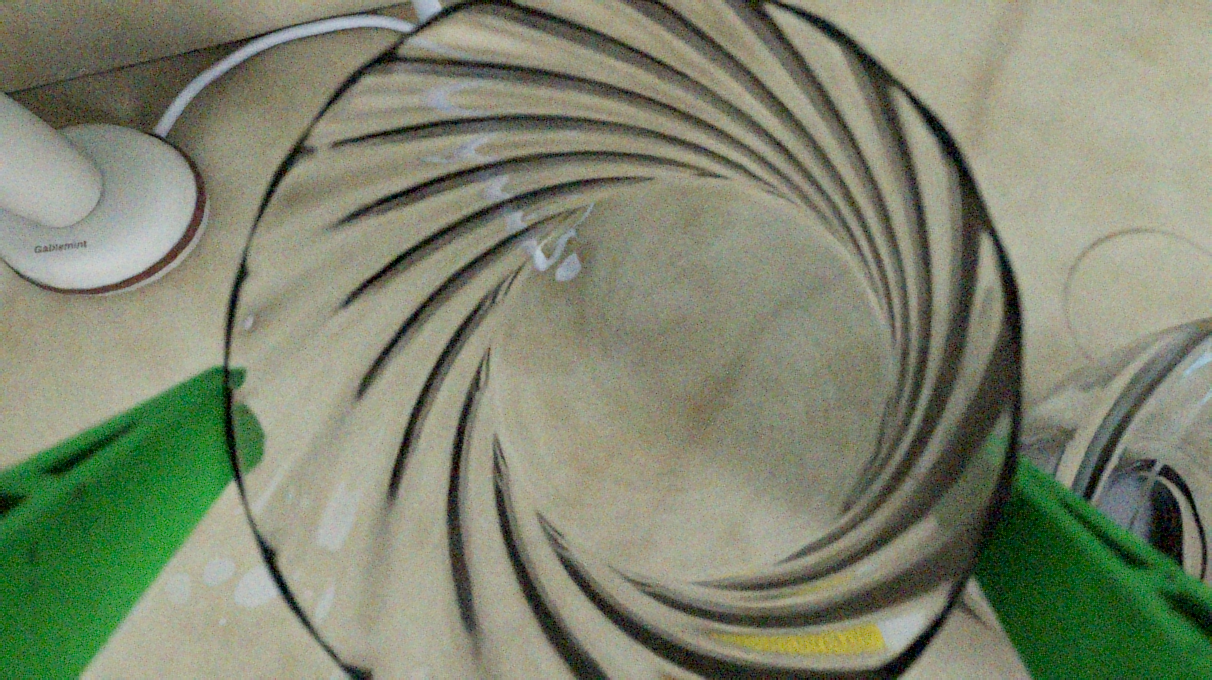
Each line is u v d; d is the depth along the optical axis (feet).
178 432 0.265
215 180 0.931
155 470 0.253
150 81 0.969
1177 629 0.197
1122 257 0.823
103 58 0.949
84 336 0.899
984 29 0.894
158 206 0.859
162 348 0.888
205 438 0.284
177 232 0.881
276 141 0.936
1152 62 0.868
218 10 0.910
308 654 0.800
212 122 0.949
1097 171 0.846
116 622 0.238
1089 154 0.851
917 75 0.888
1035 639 0.252
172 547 0.268
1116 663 0.213
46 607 0.206
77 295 0.904
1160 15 0.880
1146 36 0.876
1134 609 0.208
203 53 0.972
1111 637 0.216
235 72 0.962
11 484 0.215
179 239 0.887
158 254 0.878
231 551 0.830
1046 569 0.249
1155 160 0.843
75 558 0.216
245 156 0.934
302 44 0.963
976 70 0.883
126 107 0.963
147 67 0.974
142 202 0.855
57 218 0.827
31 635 0.201
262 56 0.964
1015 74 0.878
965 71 0.884
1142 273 0.818
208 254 0.910
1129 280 0.817
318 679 0.794
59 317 0.907
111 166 0.865
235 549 0.830
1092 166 0.847
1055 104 0.867
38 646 0.204
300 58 0.959
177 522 0.269
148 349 0.889
